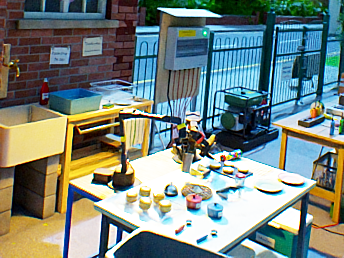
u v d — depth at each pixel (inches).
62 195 148.98
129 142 166.54
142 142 179.38
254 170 119.24
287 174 117.14
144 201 91.61
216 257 71.37
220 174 114.68
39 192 145.86
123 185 110.82
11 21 153.57
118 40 193.09
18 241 131.49
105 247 93.83
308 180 115.90
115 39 191.66
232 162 120.00
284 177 115.80
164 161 130.31
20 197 151.59
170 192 99.93
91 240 135.33
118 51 193.59
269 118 246.65
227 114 232.14
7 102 154.88
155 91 199.77
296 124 170.09
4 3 124.70
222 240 84.12
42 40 163.76
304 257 133.41
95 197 105.74
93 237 137.01
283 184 112.00
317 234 150.66
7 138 130.09
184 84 214.91
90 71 182.42
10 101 155.73
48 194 145.42
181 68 203.28
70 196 111.19
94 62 183.65
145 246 76.22
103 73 188.02
